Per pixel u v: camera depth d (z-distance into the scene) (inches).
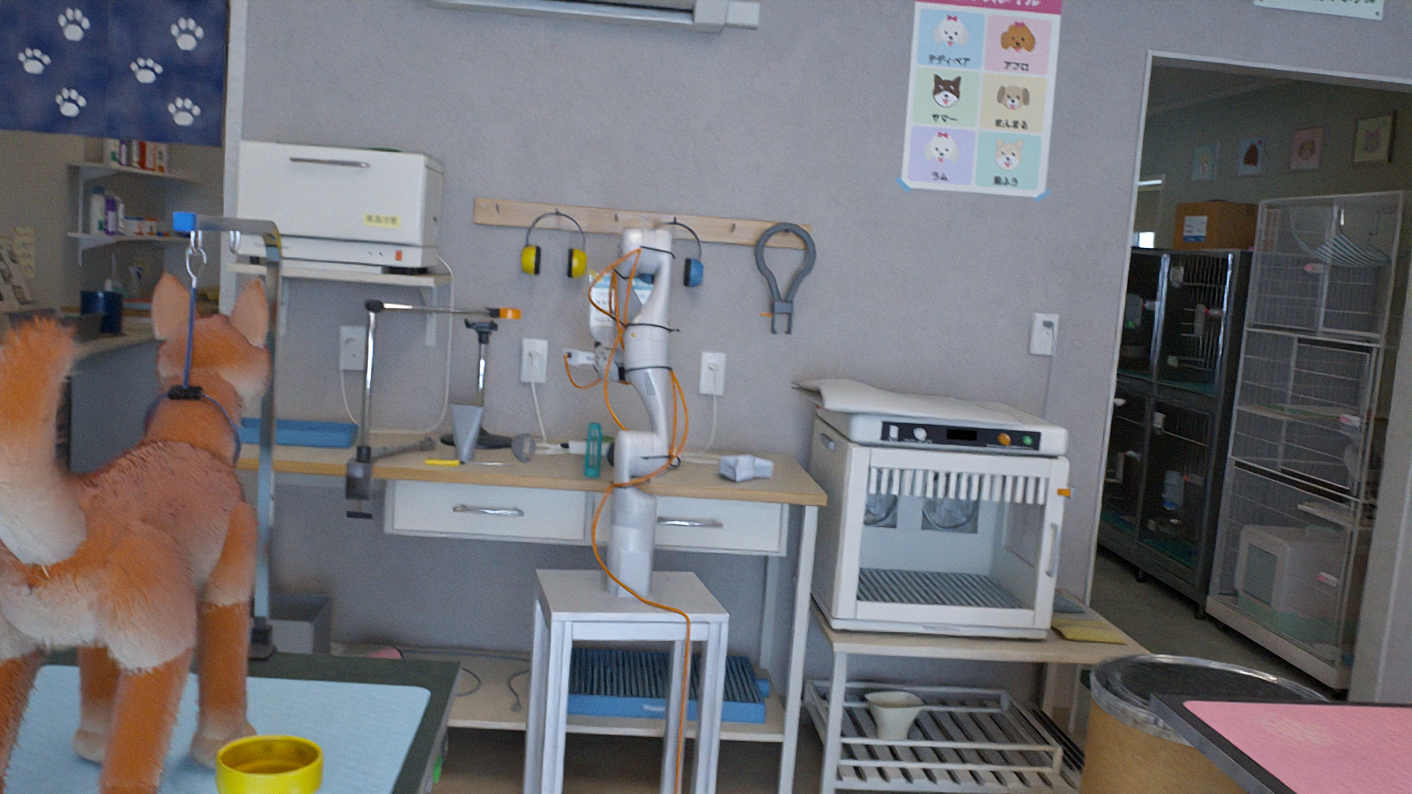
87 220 256.09
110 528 43.78
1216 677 89.53
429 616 140.47
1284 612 183.95
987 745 124.69
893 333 140.59
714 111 135.96
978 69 137.54
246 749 49.92
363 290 135.39
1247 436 200.68
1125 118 139.61
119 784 43.49
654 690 126.19
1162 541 214.96
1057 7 137.39
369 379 114.39
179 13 132.51
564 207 135.36
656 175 136.33
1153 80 248.85
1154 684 86.93
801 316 139.53
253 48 131.32
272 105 132.21
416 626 140.49
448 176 134.60
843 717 136.99
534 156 135.05
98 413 249.05
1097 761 85.44
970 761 127.11
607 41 134.13
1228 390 198.87
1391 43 140.95
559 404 138.63
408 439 130.93
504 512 117.06
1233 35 139.39
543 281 136.80
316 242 120.22
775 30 135.38
